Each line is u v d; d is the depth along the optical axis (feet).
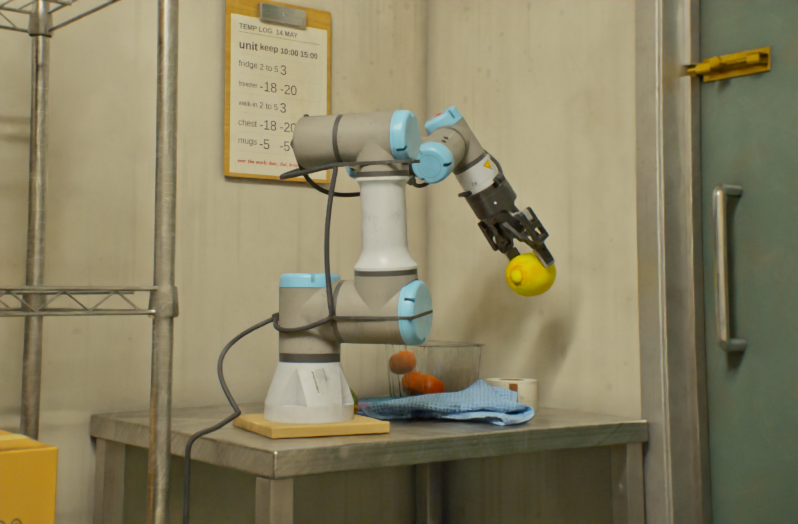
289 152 6.852
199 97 6.552
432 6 7.593
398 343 5.125
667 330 5.950
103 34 6.224
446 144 5.728
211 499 6.449
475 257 7.126
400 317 5.022
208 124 6.577
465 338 7.165
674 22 6.131
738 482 5.890
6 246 5.838
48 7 5.453
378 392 7.196
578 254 6.444
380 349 7.226
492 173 6.017
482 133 7.133
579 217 6.452
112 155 6.210
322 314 5.176
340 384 5.235
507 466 6.819
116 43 6.266
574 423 5.687
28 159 5.933
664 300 5.957
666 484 5.882
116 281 6.180
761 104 5.882
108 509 5.869
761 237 5.841
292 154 6.864
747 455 5.854
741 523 5.870
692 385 6.016
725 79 6.058
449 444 5.139
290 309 5.245
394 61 7.438
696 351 6.016
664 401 5.916
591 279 6.360
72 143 6.079
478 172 5.987
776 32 5.841
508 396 6.071
